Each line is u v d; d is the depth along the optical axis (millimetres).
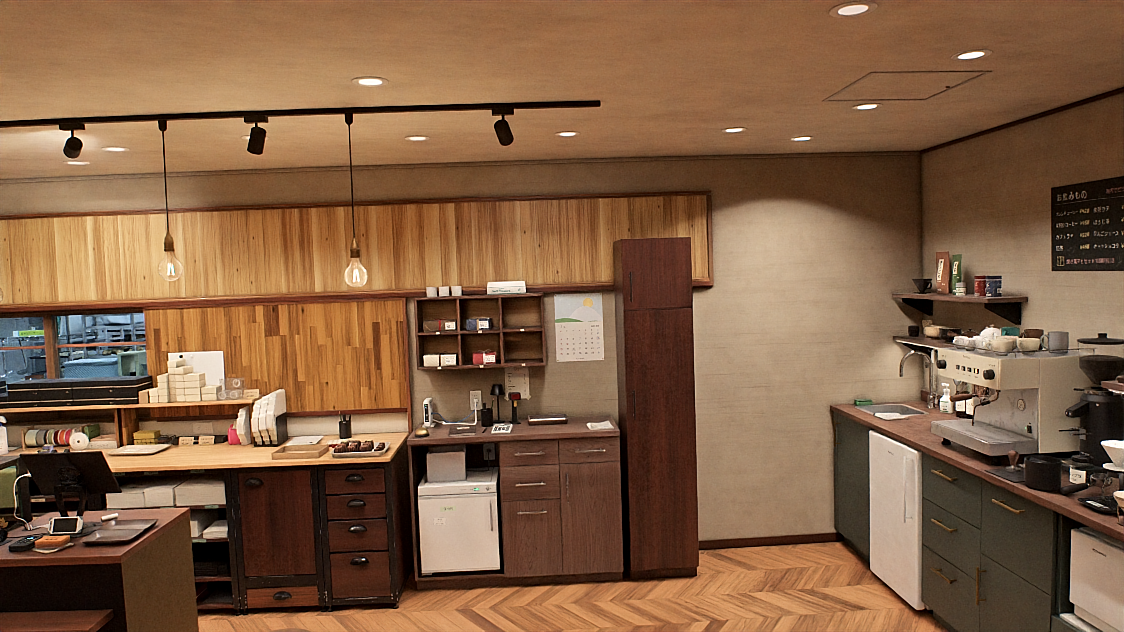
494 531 4235
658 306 4187
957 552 3348
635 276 4172
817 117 3522
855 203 4684
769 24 2136
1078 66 2677
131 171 4356
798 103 3203
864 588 4069
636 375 4201
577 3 1921
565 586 4263
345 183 4525
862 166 4675
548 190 4587
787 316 4700
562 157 4502
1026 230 3699
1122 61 2615
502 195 4575
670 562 4266
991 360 3189
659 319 4191
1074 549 2632
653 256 4171
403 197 4546
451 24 2047
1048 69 2714
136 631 2549
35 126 3049
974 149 4111
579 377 4655
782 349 4709
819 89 2955
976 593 3130
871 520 4174
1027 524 2848
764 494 4752
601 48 2321
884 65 2616
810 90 2968
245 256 4504
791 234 4674
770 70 2646
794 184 4659
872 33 2243
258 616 3983
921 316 4743
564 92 2876
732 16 2059
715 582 4239
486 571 4300
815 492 4768
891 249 4711
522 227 4577
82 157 3820
